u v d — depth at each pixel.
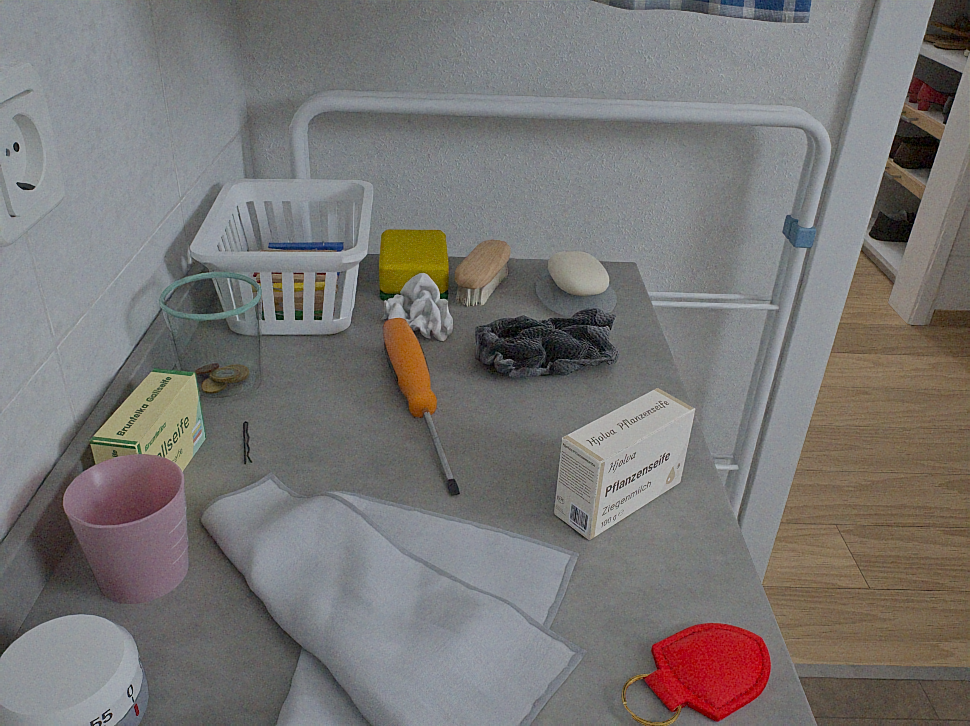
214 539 0.506
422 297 0.737
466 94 0.880
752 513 1.220
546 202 0.985
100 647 0.392
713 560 0.511
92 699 0.371
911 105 2.990
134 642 0.404
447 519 0.531
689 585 0.493
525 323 0.696
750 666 0.435
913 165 2.998
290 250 0.803
